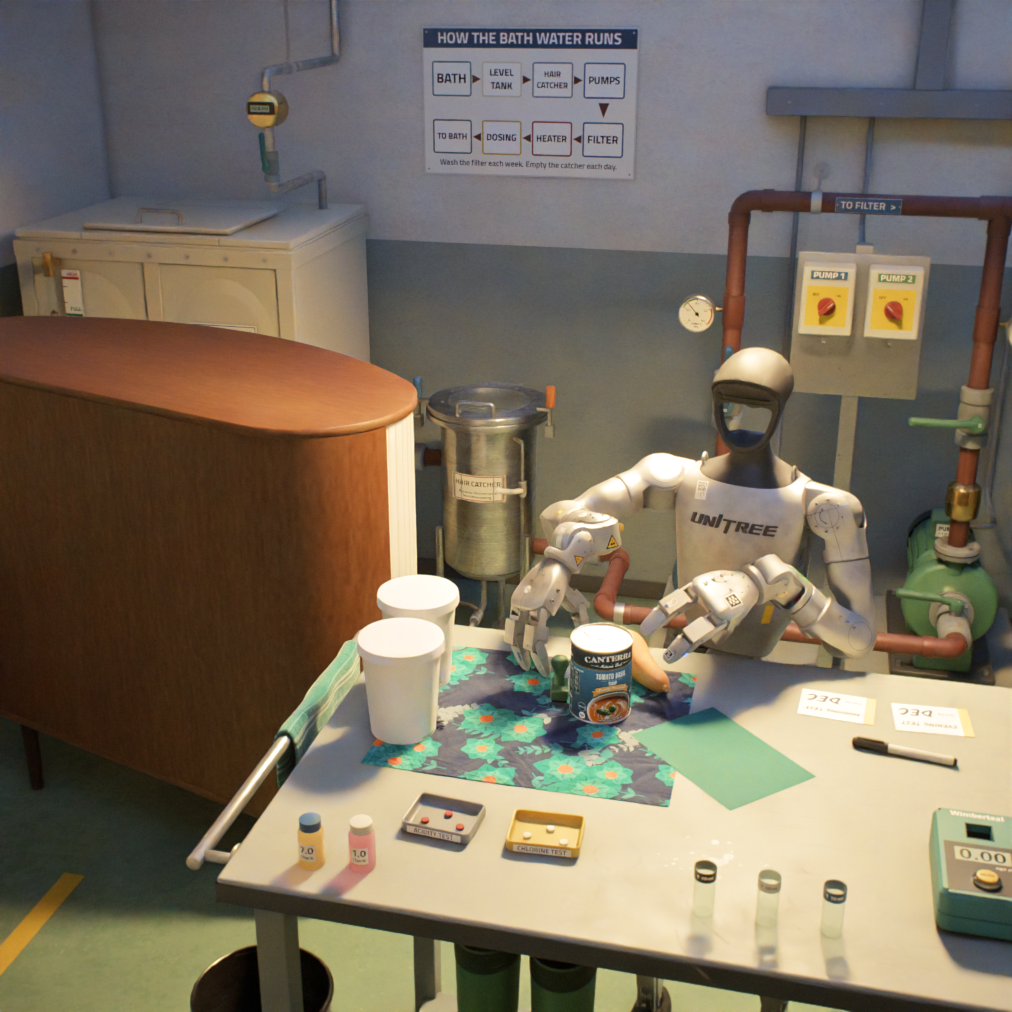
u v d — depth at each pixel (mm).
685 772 1773
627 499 2132
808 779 1756
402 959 2740
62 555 2888
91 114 4136
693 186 3818
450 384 4220
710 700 1949
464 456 3657
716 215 3830
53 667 3032
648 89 3756
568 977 1967
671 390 4044
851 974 1417
